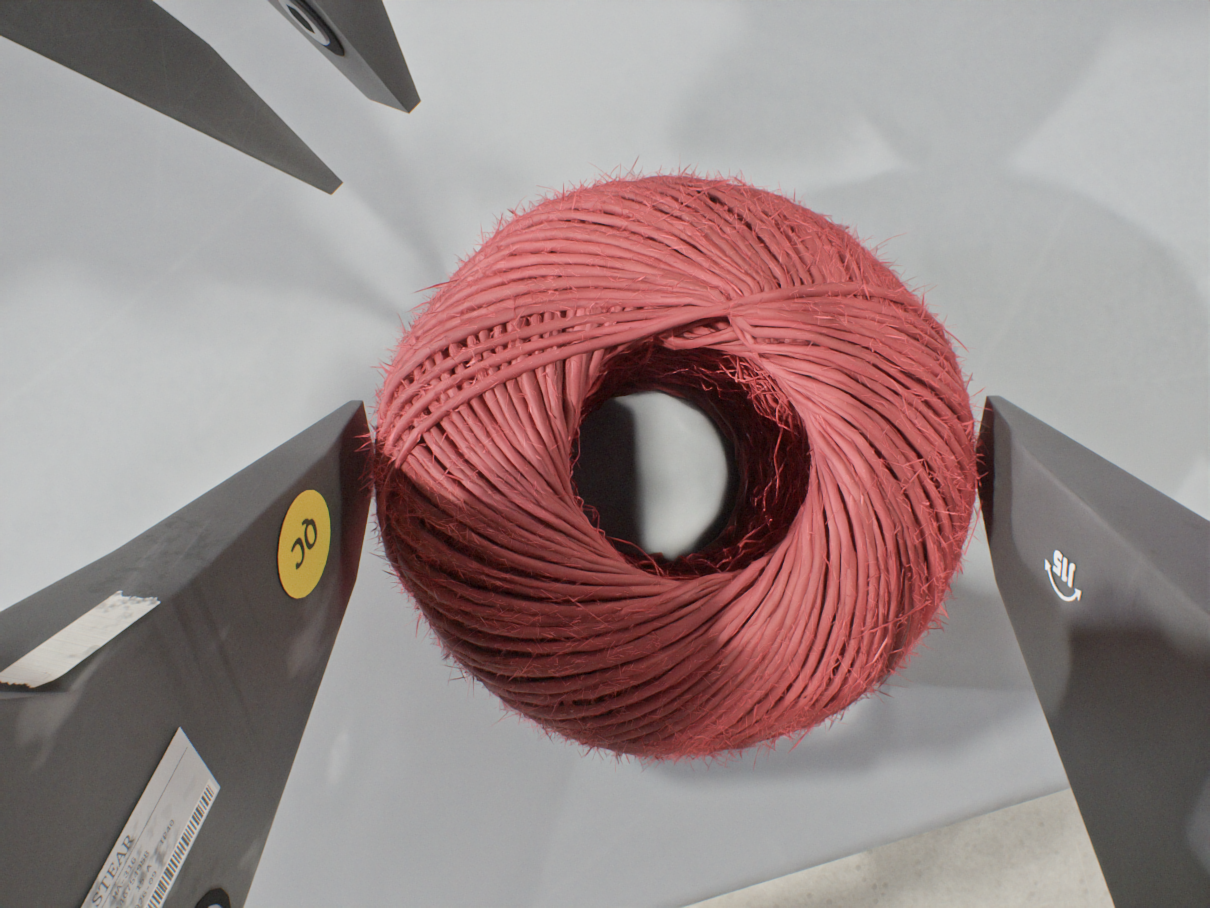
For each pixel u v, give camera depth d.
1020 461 0.111
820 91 0.163
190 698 0.091
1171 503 0.097
